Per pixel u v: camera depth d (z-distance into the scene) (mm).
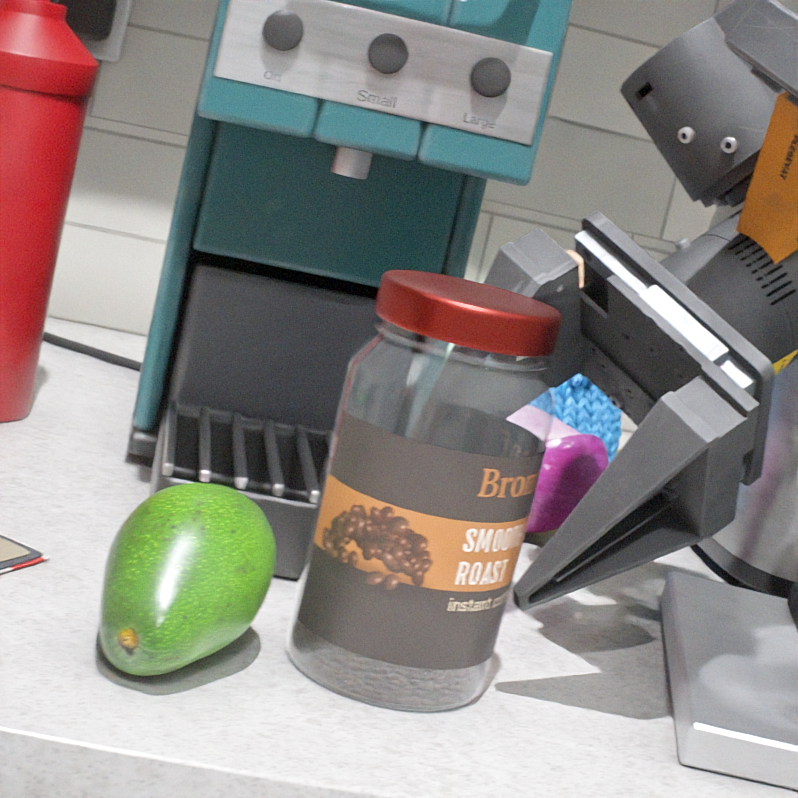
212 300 750
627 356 605
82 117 769
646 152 1074
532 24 646
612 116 1066
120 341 1028
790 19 517
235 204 737
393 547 536
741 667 622
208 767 475
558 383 638
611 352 615
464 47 644
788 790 552
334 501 549
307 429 770
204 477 643
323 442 762
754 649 648
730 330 560
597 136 1067
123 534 535
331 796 482
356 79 641
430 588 539
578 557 574
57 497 690
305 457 701
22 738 465
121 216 1040
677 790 534
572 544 559
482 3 641
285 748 500
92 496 703
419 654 544
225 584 526
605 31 1051
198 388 759
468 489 533
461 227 754
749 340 581
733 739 550
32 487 695
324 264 749
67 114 753
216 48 632
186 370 756
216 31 631
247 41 632
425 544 535
